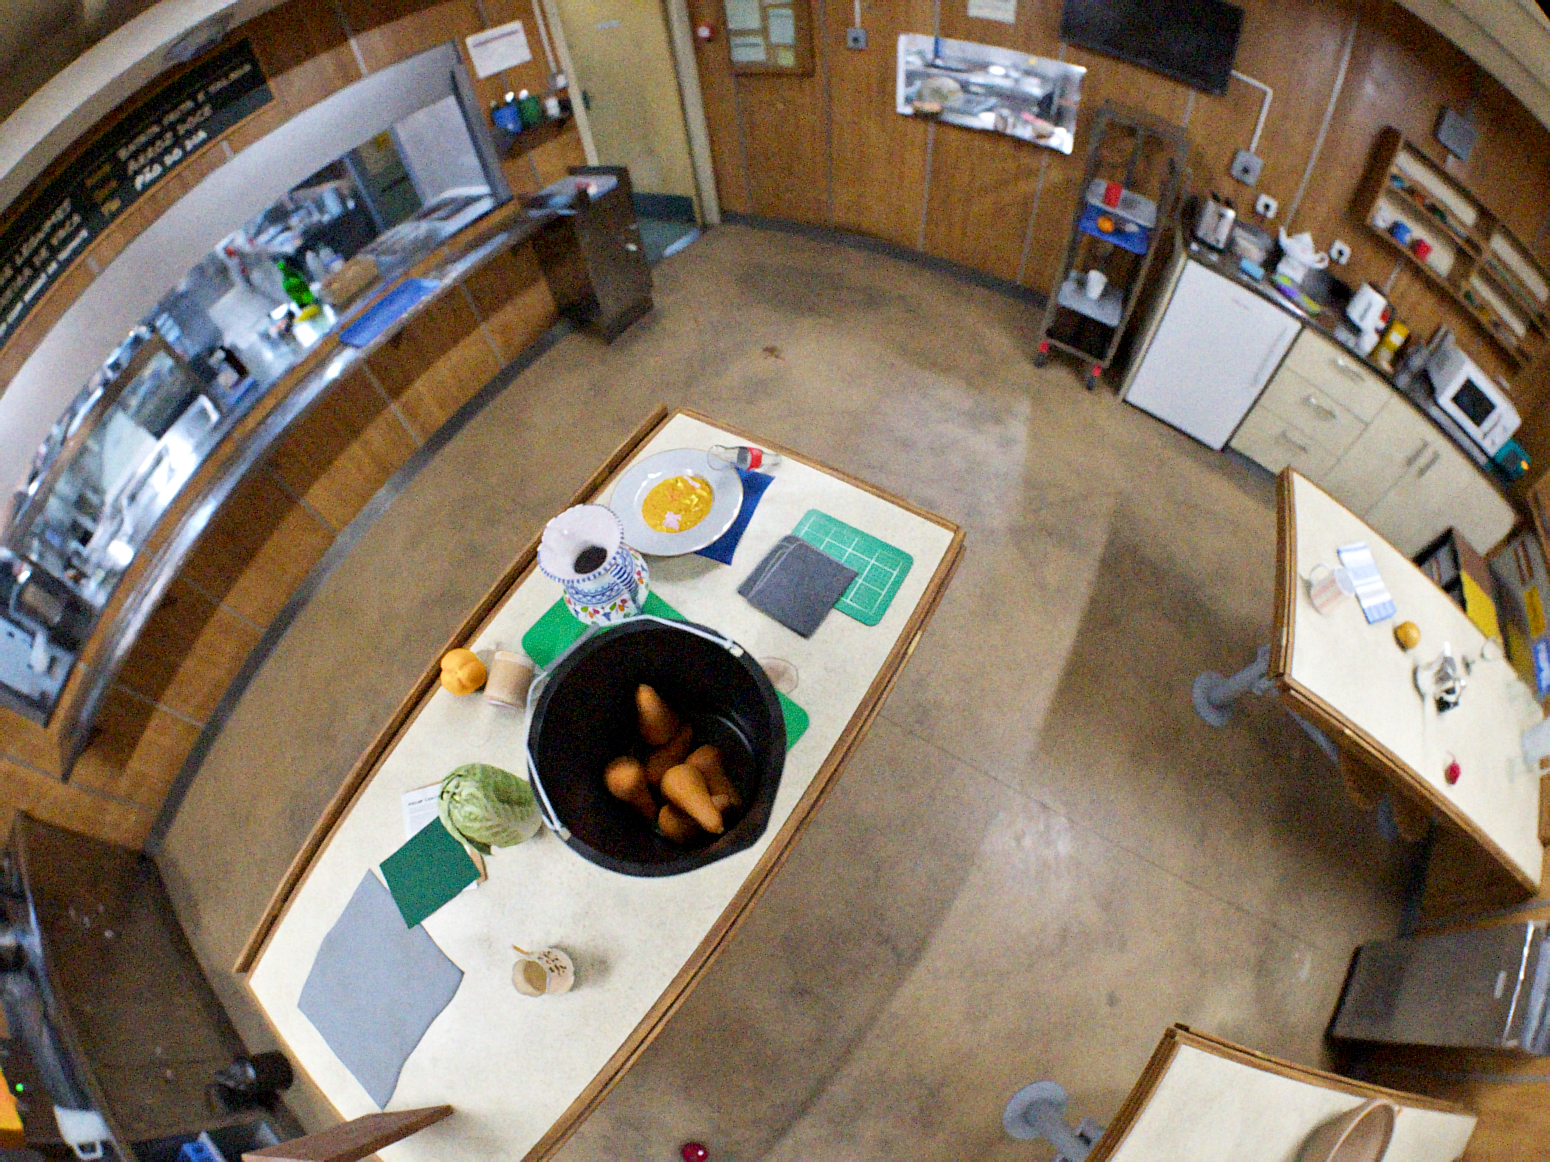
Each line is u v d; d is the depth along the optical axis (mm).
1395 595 821
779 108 2343
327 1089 598
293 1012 679
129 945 958
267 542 1814
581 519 866
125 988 781
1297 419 1521
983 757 1543
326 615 2068
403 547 2188
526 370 2674
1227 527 1802
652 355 2586
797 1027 1232
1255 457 1813
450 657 934
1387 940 748
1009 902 1327
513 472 2307
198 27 312
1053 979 1190
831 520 1094
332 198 2672
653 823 837
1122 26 1027
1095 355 2091
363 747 1752
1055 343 2161
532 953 733
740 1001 1285
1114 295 2037
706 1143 1064
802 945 1349
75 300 680
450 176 2190
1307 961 959
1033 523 1908
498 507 2218
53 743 976
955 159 2118
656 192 3189
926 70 3042
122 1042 582
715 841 691
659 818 790
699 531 1062
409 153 2138
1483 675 624
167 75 493
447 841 854
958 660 1699
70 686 1050
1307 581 893
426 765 935
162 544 1334
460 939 773
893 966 1289
